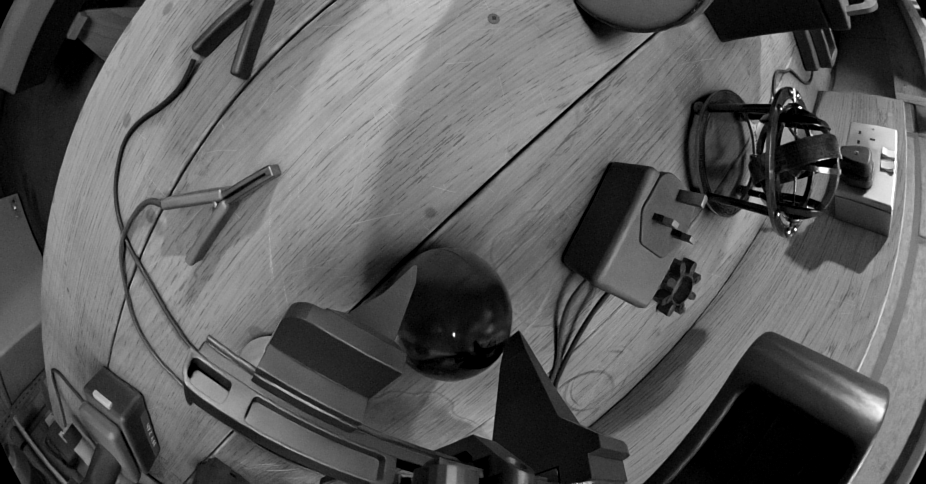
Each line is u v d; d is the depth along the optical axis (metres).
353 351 0.064
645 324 0.261
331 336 0.062
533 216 0.211
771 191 0.146
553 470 0.100
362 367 0.067
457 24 0.170
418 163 0.188
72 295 0.138
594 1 0.162
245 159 0.165
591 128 0.203
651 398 0.258
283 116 0.164
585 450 0.096
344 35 0.159
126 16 0.480
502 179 0.200
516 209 0.207
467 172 0.195
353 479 0.063
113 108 0.123
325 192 0.181
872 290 0.107
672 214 0.176
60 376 0.134
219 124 0.155
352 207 0.187
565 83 0.192
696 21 0.196
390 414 0.231
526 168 0.201
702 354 0.247
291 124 0.167
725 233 0.260
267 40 0.148
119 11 0.426
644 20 0.139
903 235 0.093
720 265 0.270
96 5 0.400
